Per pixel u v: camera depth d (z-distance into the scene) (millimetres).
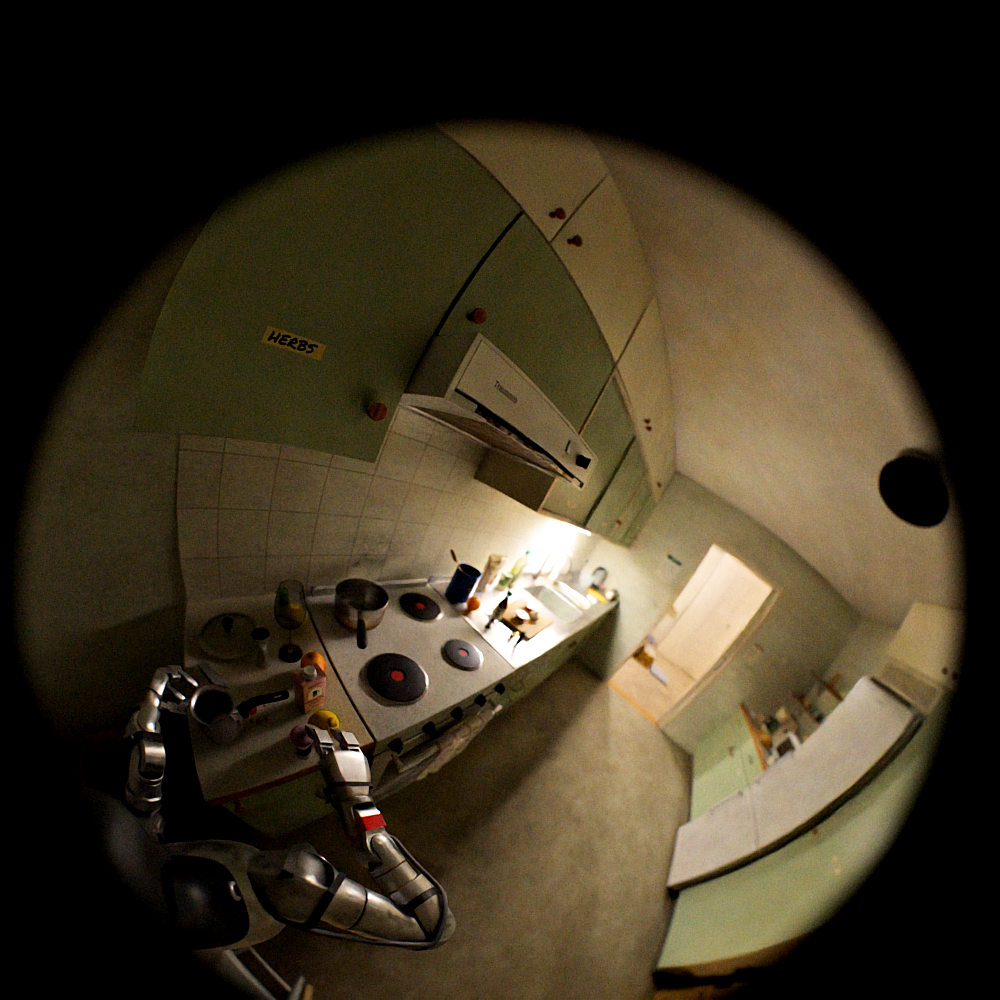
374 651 755
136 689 387
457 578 1196
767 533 1725
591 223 214
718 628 4038
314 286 156
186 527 404
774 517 1423
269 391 222
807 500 877
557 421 497
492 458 986
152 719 176
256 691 450
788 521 1270
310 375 246
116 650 307
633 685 3136
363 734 519
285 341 190
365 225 116
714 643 4090
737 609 3781
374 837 252
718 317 405
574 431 558
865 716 401
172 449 290
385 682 670
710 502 2081
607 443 972
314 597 810
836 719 612
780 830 494
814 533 1045
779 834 479
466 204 135
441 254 203
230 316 116
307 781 463
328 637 706
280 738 403
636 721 2459
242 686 436
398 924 140
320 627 720
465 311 305
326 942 301
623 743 2078
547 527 1778
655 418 1114
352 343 251
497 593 1513
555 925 616
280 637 609
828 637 1288
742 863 552
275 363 202
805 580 1479
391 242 155
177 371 112
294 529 661
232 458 419
